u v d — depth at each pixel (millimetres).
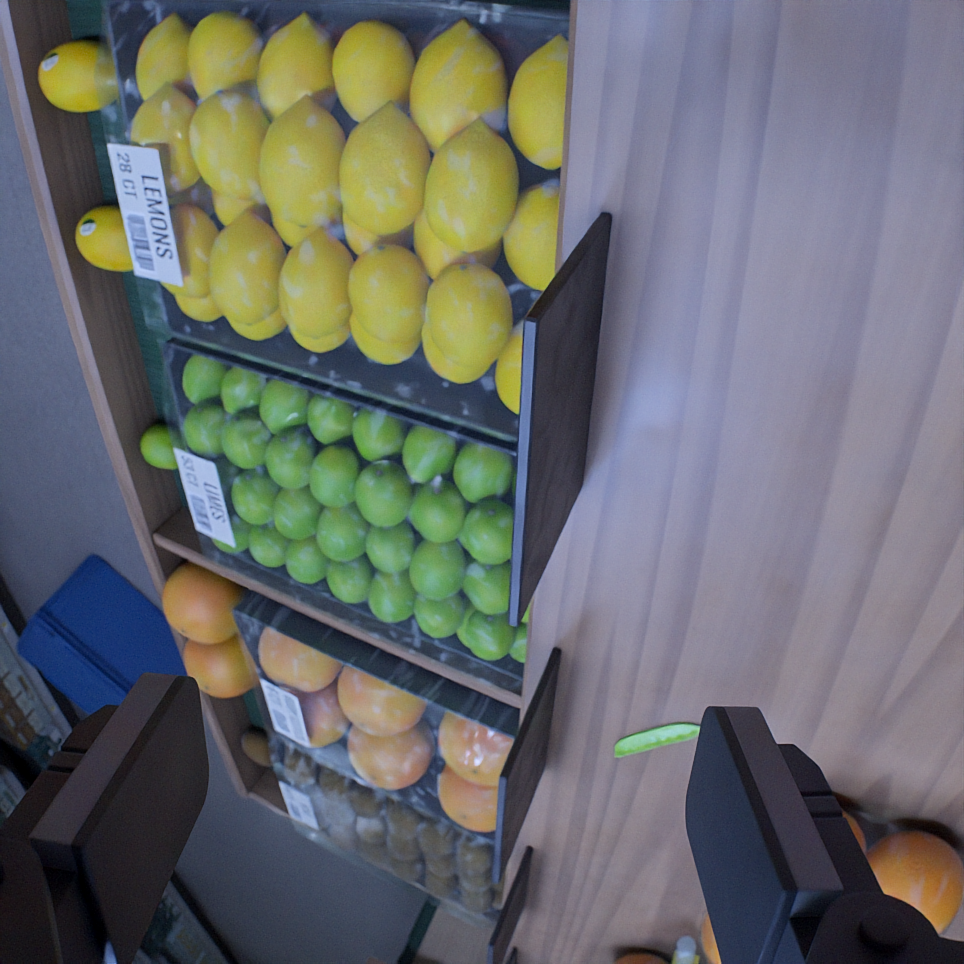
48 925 65
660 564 448
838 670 446
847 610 418
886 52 255
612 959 828
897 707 446
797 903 76
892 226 293
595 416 404
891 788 492
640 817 618
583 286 315
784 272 322
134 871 89
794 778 98
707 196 315
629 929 762
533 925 839
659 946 765
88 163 670
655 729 538
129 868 87
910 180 279
